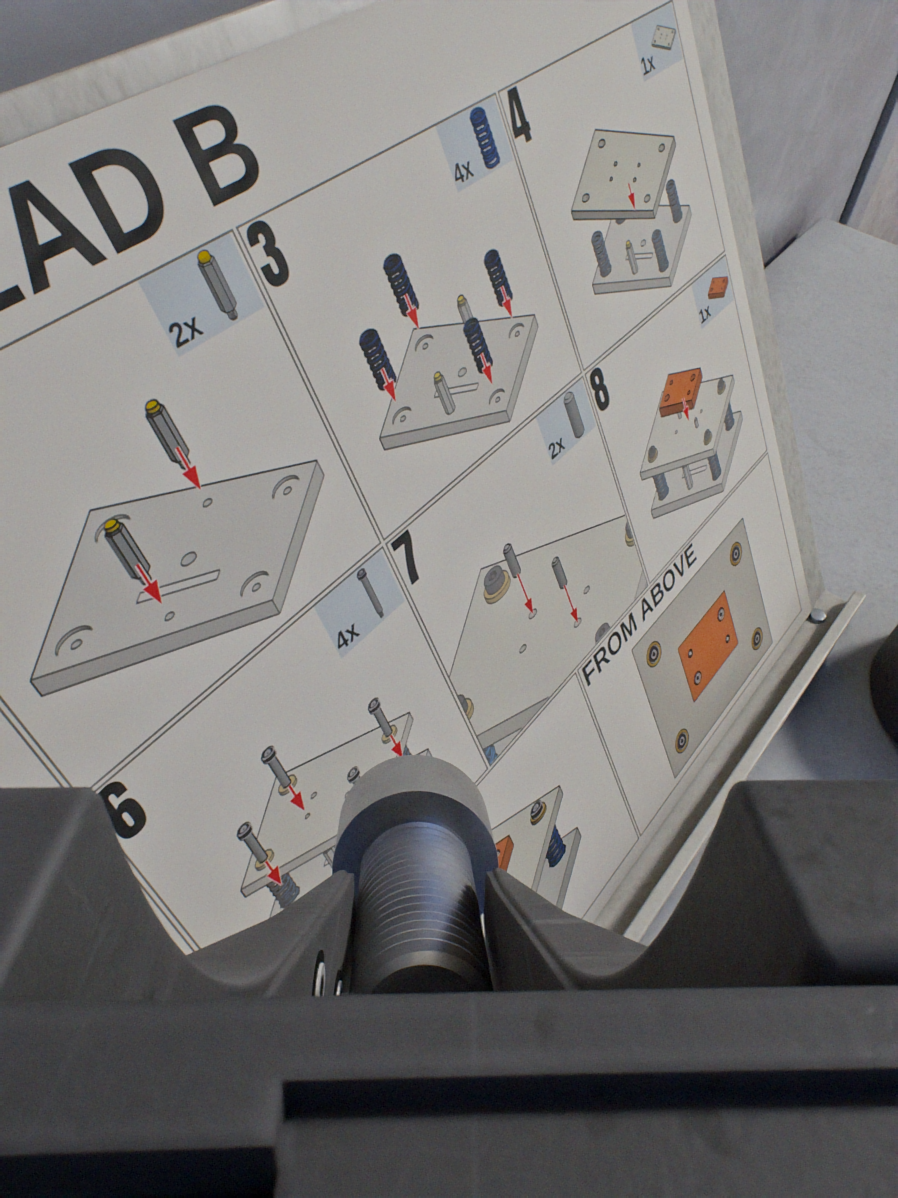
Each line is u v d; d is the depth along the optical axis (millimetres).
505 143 272
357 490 249
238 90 211
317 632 245
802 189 691
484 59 262
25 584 191
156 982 53
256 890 241
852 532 512
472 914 141
